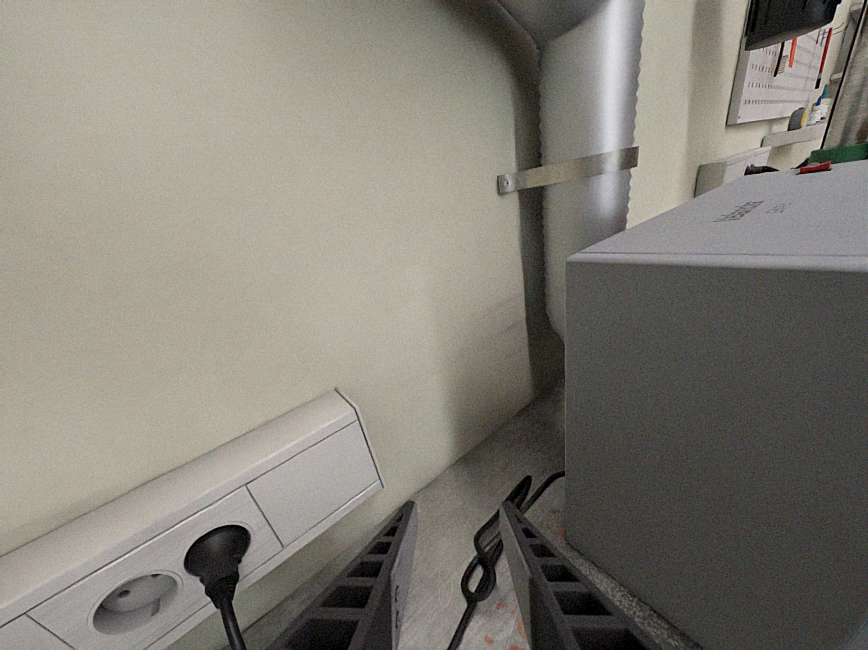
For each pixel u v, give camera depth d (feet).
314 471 0.840
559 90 1.032
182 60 0.629
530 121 1.264
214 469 0.746
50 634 0.580
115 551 0.609
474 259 1.250
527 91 1.216
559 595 0.238
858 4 5.046
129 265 0.650
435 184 1.058
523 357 1.626
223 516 0.719
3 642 0.543
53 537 0.647
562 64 1.001
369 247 0.965
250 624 1.013
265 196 0.768
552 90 1.053
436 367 1.259
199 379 0.772
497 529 1.142
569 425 0.833
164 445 0.759
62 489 0.666
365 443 0.923
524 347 1.610
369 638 0.201
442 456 1.410
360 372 1.048
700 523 0.651
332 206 0.870
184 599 0.708
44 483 0.647
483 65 1.066
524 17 0.936
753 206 0.759
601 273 0.609
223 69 0.669
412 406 1.228
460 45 0.996
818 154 1.779
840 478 0.454
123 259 0.643
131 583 0.680
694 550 0.687
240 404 0.843
